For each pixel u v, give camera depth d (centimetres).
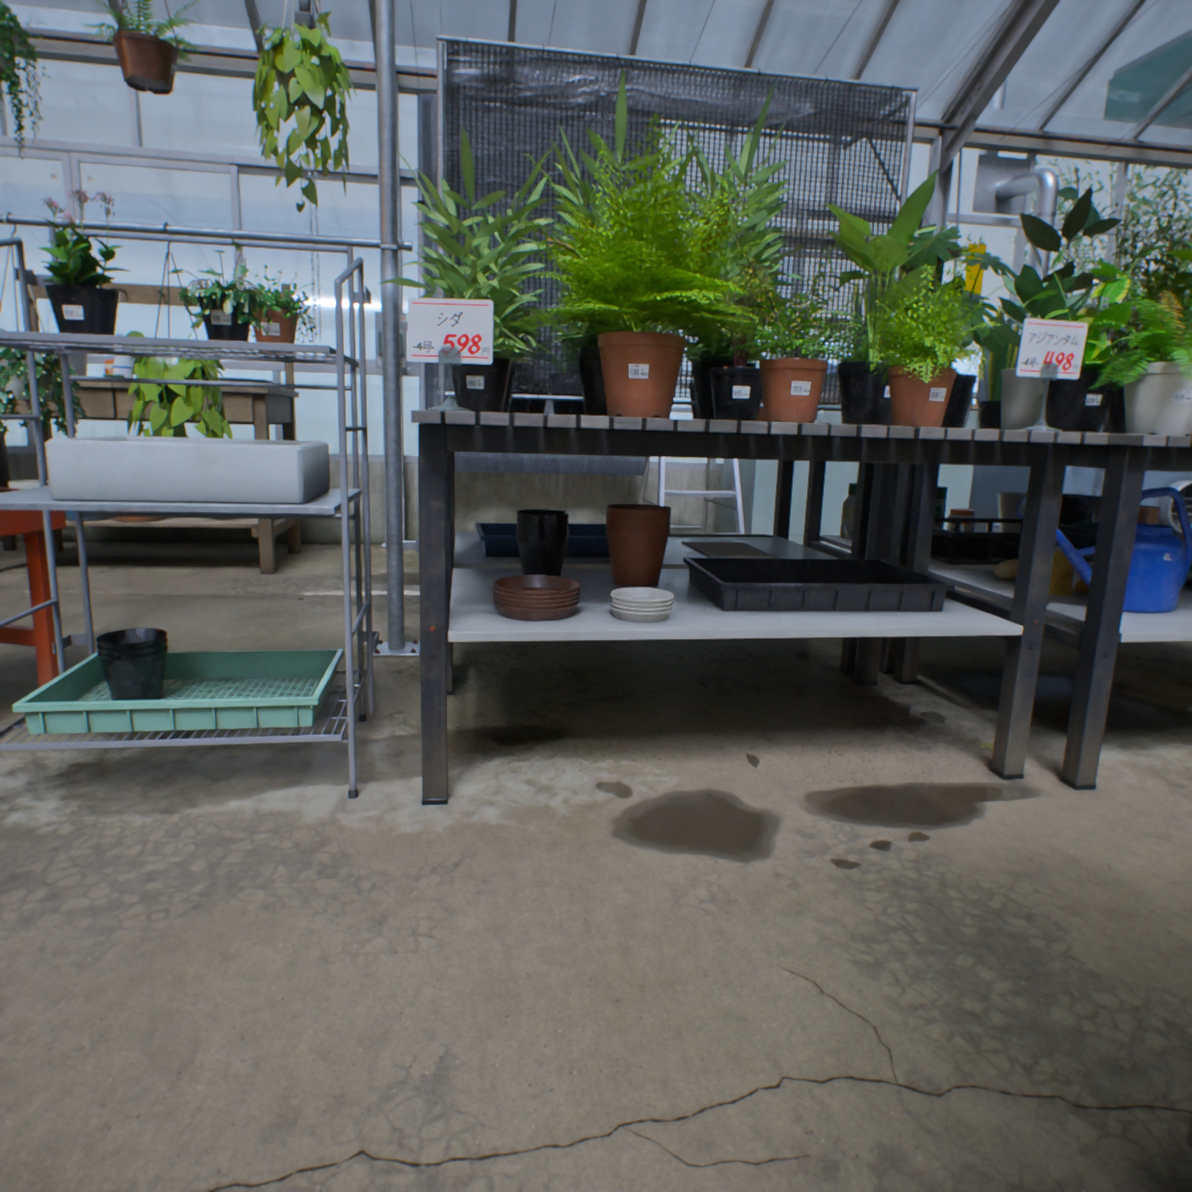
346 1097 84.0
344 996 98.6
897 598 169.1
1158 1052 93.7
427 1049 90.7
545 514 193.3
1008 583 207.3
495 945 109.1
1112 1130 82.9
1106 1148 80.8
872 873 129.9
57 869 123.7
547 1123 81.6
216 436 225.3
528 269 155.3
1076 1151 80.3
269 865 126.7
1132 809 155.5
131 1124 80.0
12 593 304.8
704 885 124.9
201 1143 78.1
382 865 127.7
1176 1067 91.5
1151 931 116.9
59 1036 90.9
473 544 243.8
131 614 279.2
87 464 133.6
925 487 217.8
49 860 126.0
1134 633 158.0
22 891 117.8
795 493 403.1
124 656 152.6
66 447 132.6
